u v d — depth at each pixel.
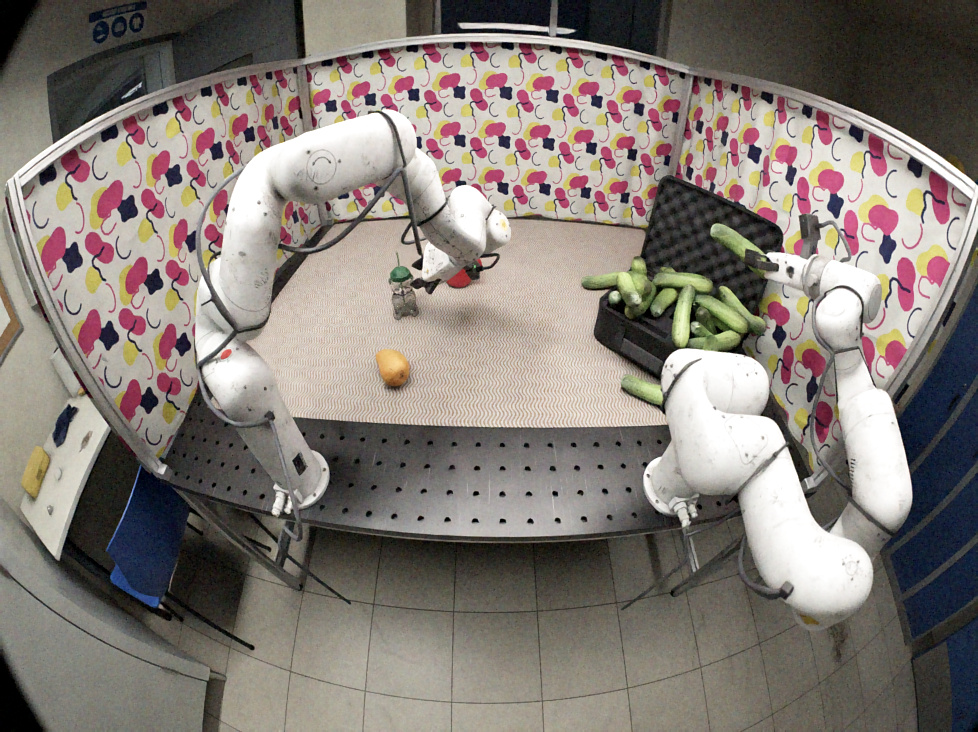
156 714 0.342
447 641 1.072
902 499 0.189
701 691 0.890
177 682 0.510
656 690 0.924
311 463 0.574
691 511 0.568
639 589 1.219
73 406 0.689
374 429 0.709
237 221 0.336
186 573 1.015
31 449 0.416
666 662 0.998
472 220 0.633
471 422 0.736
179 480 0.548
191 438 0.630
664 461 0.588
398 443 0.690
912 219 0.323
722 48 1.426
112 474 0.986
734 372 0.415
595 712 0.890
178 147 0.544
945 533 0.625
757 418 0.366
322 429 0.697
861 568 0.179
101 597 0.529
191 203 0.649
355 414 0.732
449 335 0.928
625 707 0.892
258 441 0.450
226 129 0.720
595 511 0.606
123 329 0.458
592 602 1.192
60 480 0.465
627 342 0.834
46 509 0.361
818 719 0.625
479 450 0.691
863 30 0.945
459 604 1.176
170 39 0.908
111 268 0.408
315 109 1.141
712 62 1.499
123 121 0.328
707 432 0.354
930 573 0.650
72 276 0.288
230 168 0.781
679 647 1.033
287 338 0.897
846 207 0.511
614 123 1.247
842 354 0.369
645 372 0.862
